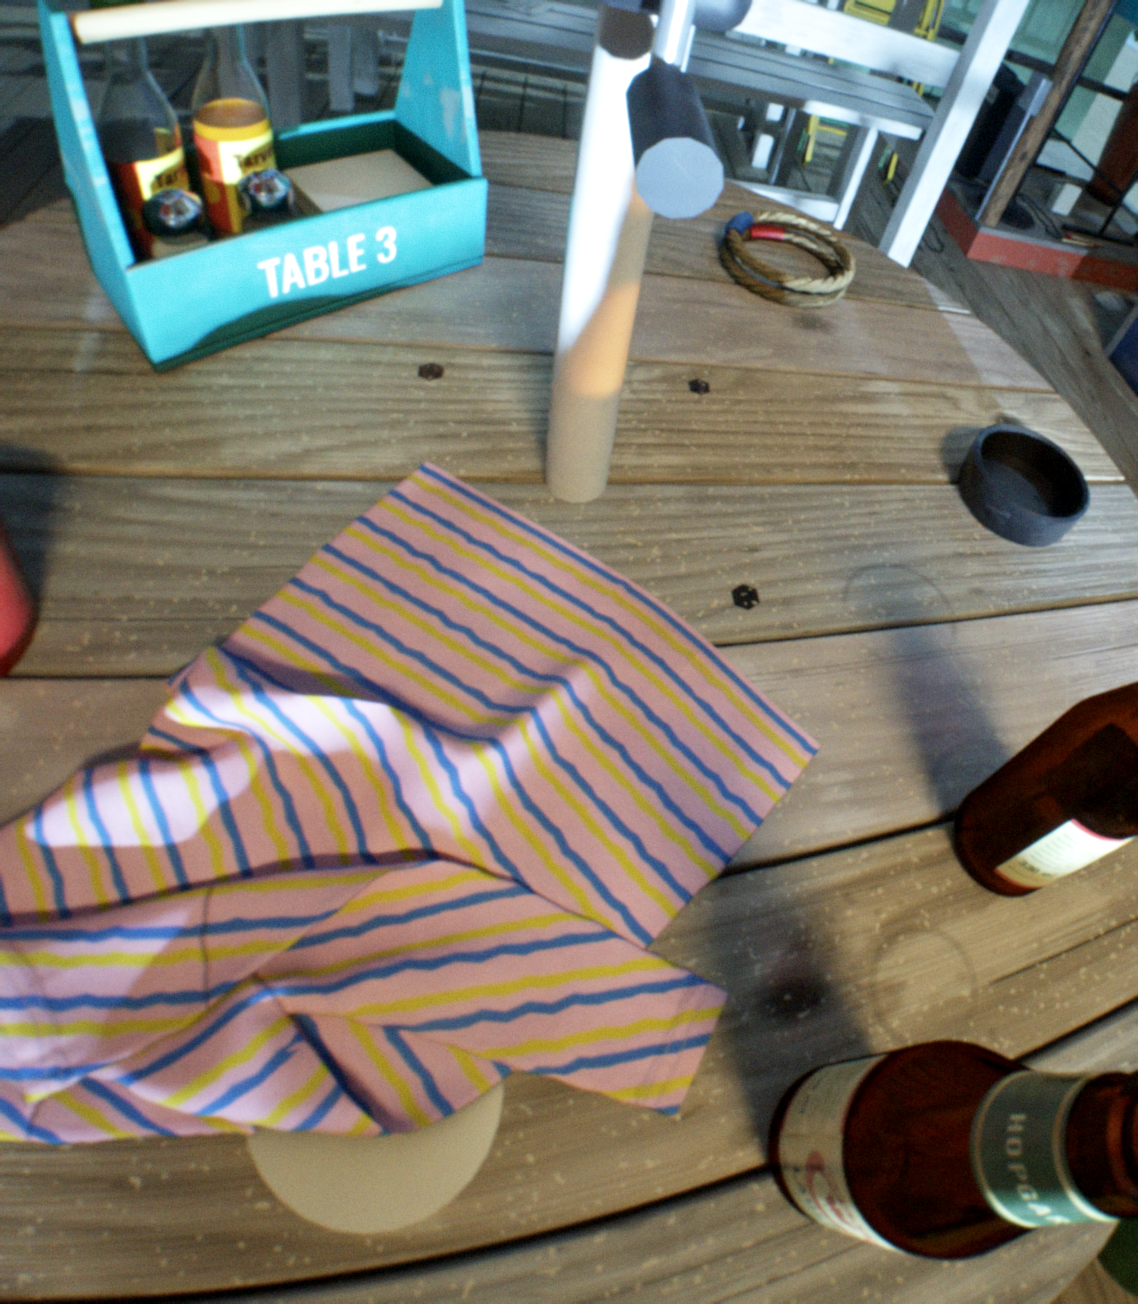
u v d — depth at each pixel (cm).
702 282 63.4
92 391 33.2
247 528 32.8
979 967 32.2
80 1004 16.8
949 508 54.9
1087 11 210.4
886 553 49.2
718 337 58.8
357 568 33.9
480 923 25.7
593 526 41.8
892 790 37.3
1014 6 129.5
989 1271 22.8
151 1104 16.6
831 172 275.2
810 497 50.2
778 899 31.4
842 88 152.3
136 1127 15.9
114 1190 14.5
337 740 26.6
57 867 19.3
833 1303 20.6
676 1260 20.2
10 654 22.9
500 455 42.5
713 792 33.5
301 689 28.8
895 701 41.3
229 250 35.8
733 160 249.8
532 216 60.8
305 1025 20.5
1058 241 274.8
